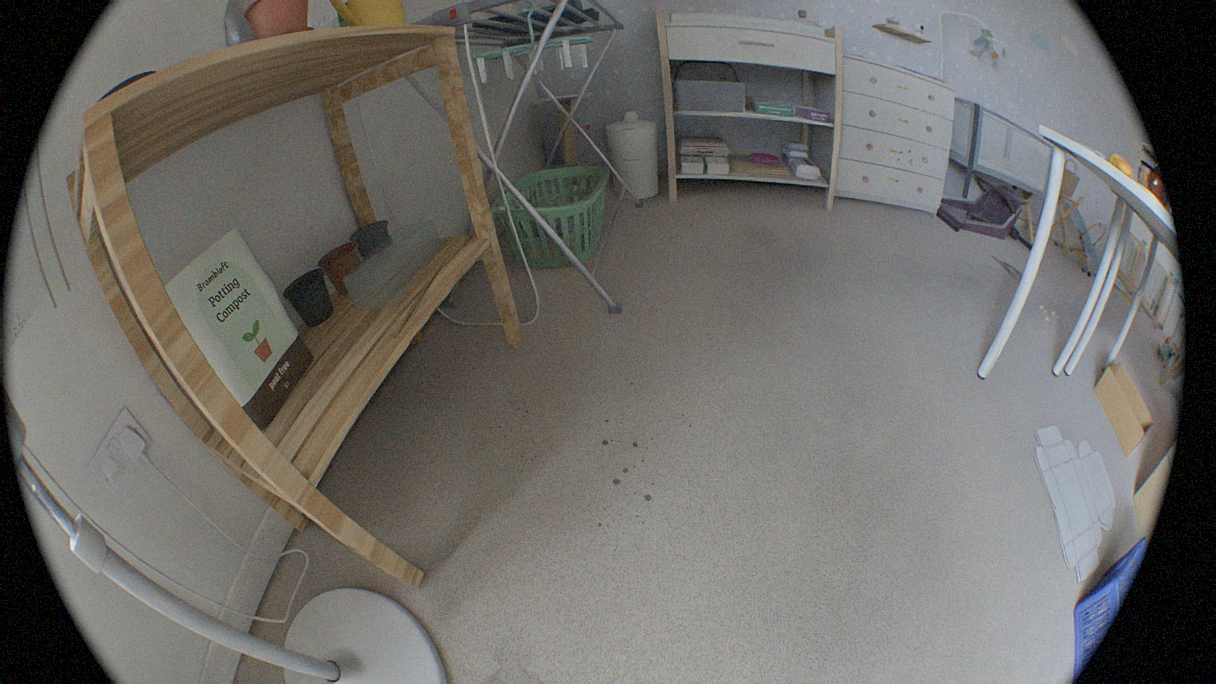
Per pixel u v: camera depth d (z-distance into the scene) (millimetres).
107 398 213
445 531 632
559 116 1857
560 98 1698
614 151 1739
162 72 94
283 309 484
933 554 422
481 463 755
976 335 818
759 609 459
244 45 176
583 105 2017
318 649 380
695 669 401
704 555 554
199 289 321
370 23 412
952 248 1274
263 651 222
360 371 509
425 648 429
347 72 543
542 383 922
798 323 983
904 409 693
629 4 1545
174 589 250
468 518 654
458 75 603
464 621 491
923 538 455
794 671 358
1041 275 1025
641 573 545
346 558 573
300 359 514
